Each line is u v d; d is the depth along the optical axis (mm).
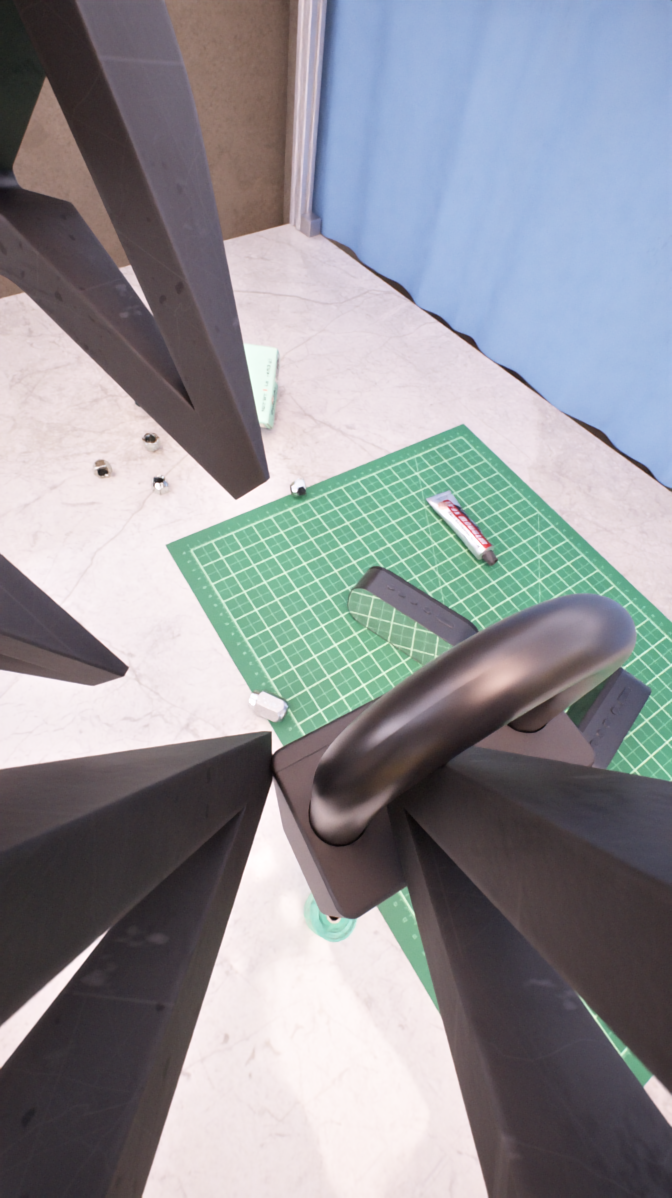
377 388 748
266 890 407
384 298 875
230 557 565
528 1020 50
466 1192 333
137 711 470
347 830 71
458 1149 343
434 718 53
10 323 737
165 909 61
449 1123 349
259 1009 369
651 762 492
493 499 652
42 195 97
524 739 96
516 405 761
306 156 874
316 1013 371
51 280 89
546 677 53
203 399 92
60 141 887
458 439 704
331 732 96
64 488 594
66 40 65
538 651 53
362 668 512
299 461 656
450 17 641
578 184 613
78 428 645
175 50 76
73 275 89
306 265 904
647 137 546
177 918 60
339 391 736
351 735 59
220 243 85
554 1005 52
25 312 754
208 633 518
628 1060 374
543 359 754
